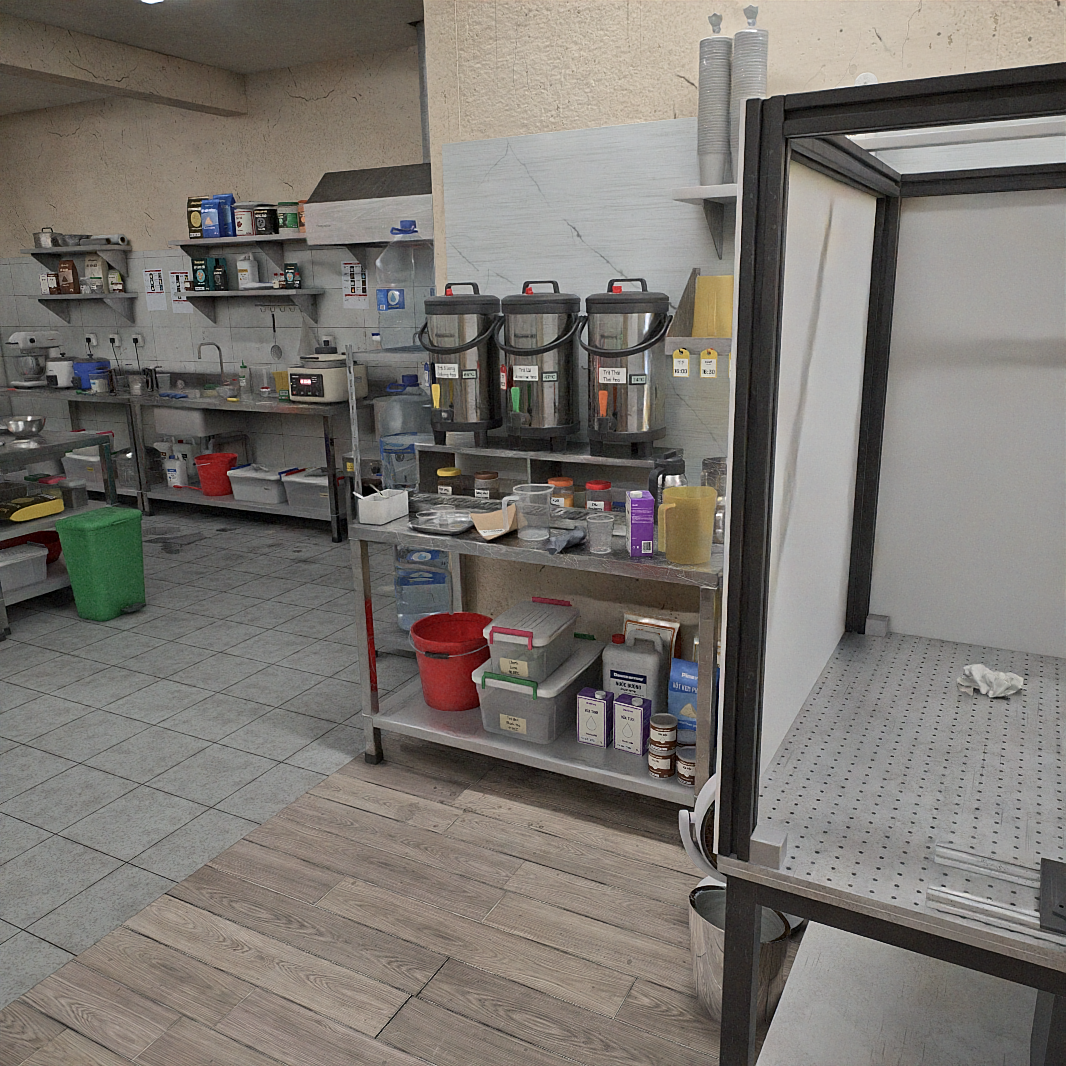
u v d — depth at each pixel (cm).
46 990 203.1
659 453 275.9
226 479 611.0
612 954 210.3
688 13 255.0
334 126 570.6
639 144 269.7
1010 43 222.2
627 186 274.3
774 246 97.5
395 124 550.1
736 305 100.9
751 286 99.7
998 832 122.2
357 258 575.1
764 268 98.5
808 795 131.9
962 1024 159.2
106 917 226.4
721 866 118.9
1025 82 83.5
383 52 542.4
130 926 223.0
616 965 206.9
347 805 273.4
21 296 750.3
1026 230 163.5
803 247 124.5
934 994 166.0
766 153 96.5
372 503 275.5
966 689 163.8
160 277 671.2
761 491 104.5
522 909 226.1
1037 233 162.8
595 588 313.1
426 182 478.6
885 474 185.0
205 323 661.2
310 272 605.9
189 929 221.5
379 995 199.5
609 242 281.1
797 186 118.1
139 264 678.2
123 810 273.1
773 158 95.5
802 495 141.1
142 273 679.0
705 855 212.3
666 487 250.0
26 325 756.1
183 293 626.7
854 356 167.9
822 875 114.2
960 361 173.6
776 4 244.1
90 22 473.3
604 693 266.4
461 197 301.2
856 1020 160.6
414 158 549.5
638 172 271.8
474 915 224.3
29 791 284.7
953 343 173.4
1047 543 173.8
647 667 276.4
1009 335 168.7
